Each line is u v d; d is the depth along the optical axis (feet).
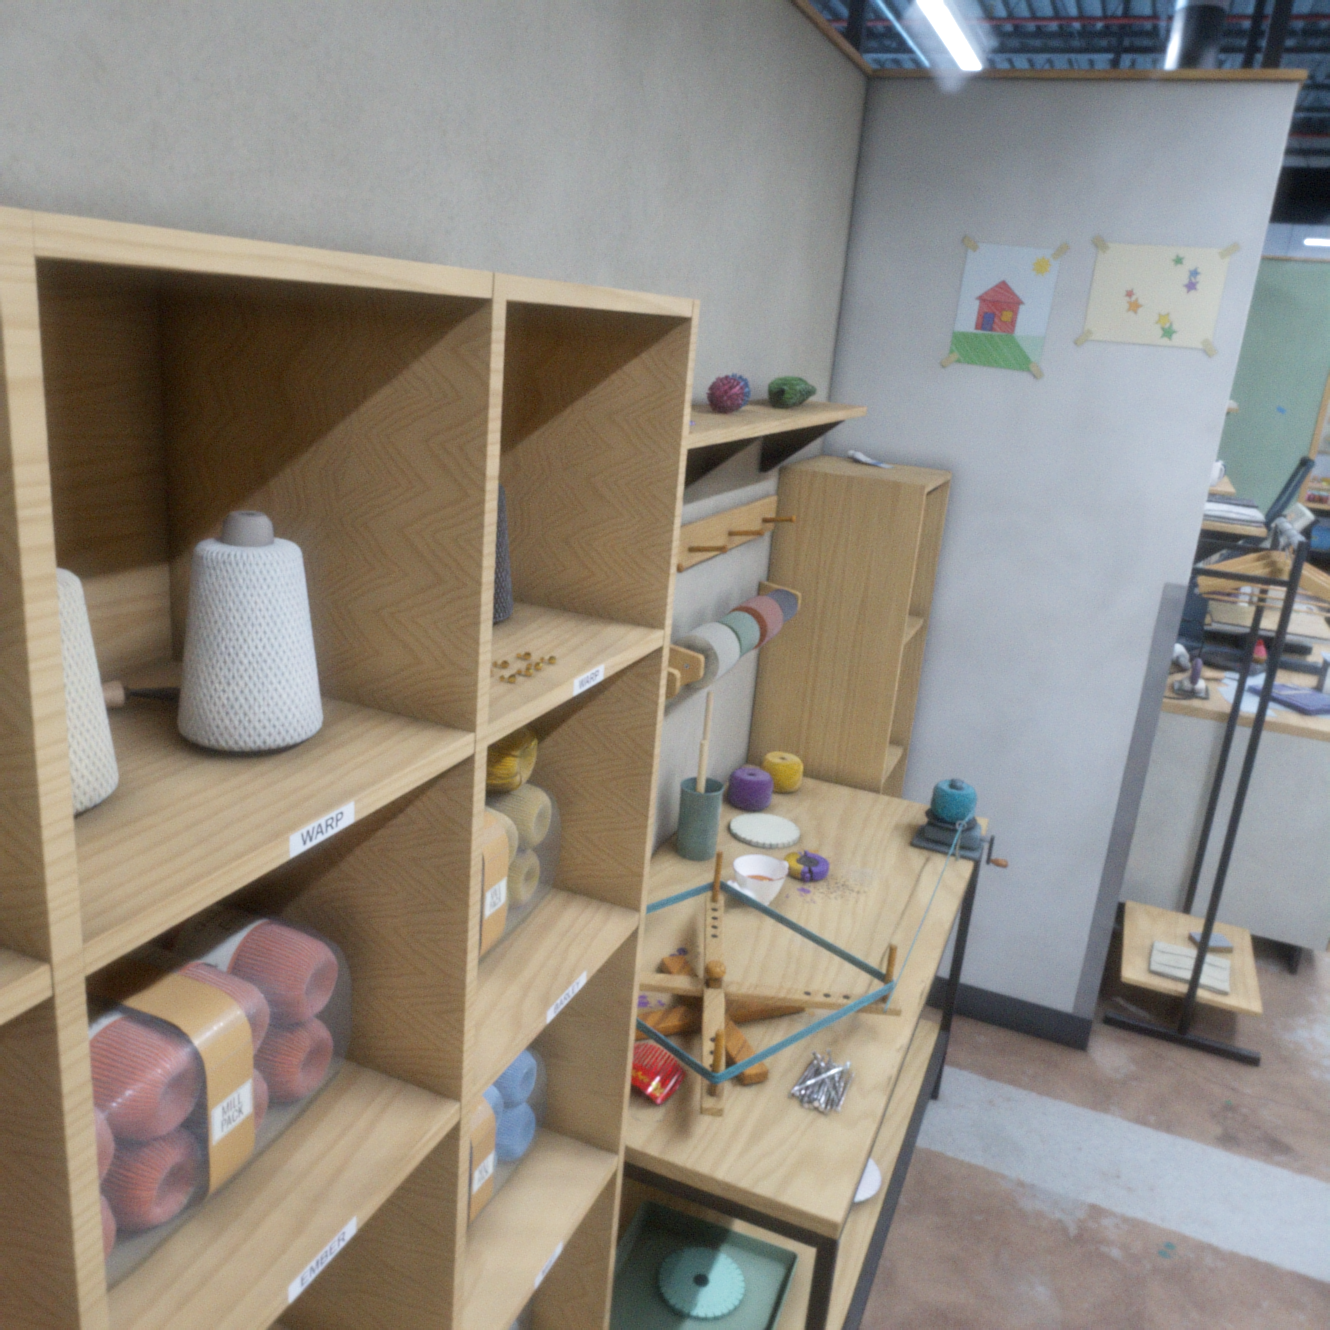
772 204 7.513
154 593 3.240
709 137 6.348
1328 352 20.836
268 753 2.743
